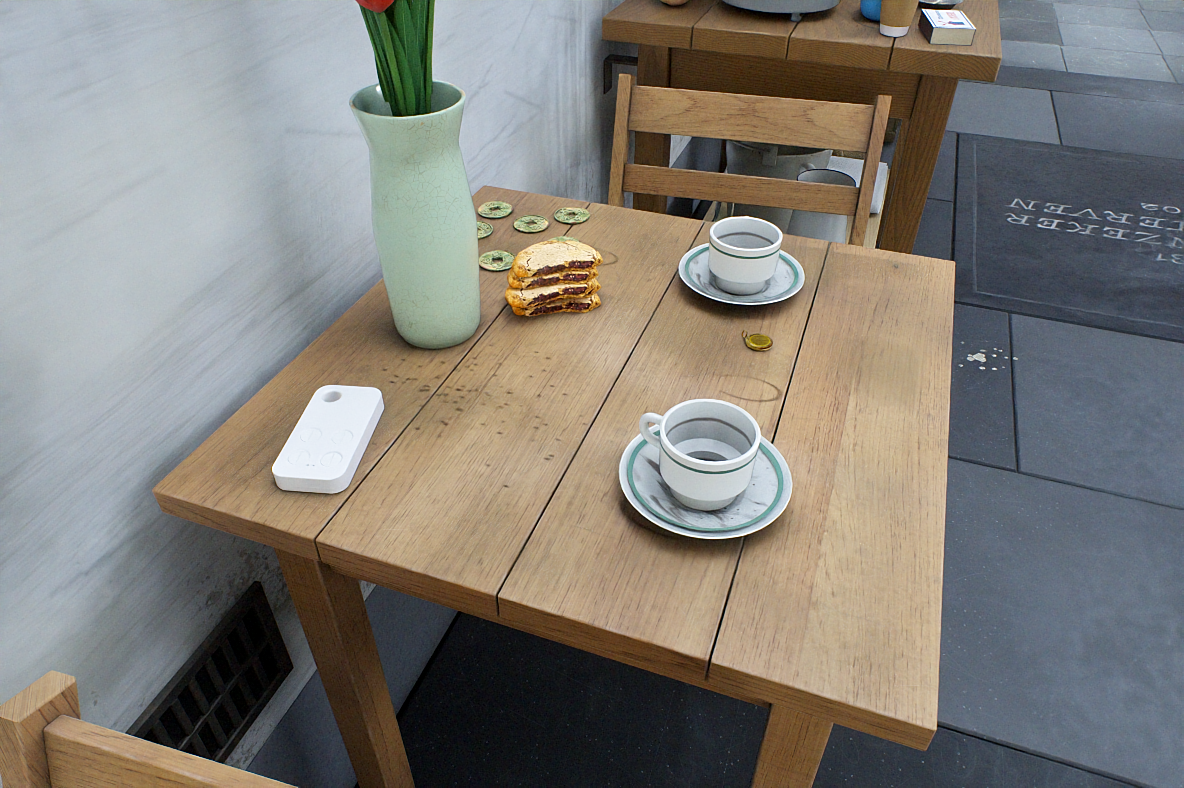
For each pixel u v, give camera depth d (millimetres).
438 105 762
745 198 1345
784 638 573
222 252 738
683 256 948
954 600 1502
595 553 632
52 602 646
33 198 561
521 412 762
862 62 1353
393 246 763
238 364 790
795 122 1293
